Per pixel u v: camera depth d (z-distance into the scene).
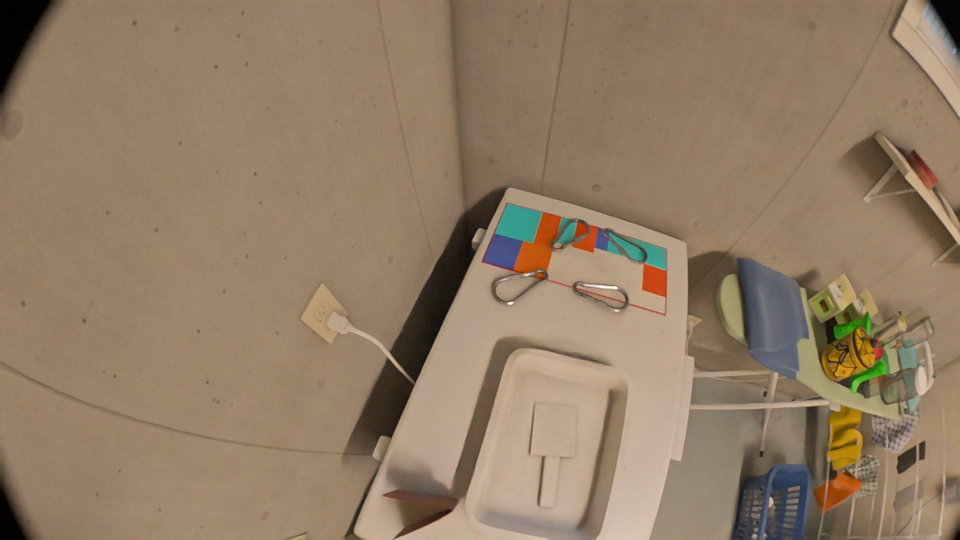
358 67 0.362
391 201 0.602
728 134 0.509
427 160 0.687
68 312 0.100
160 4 0.086
